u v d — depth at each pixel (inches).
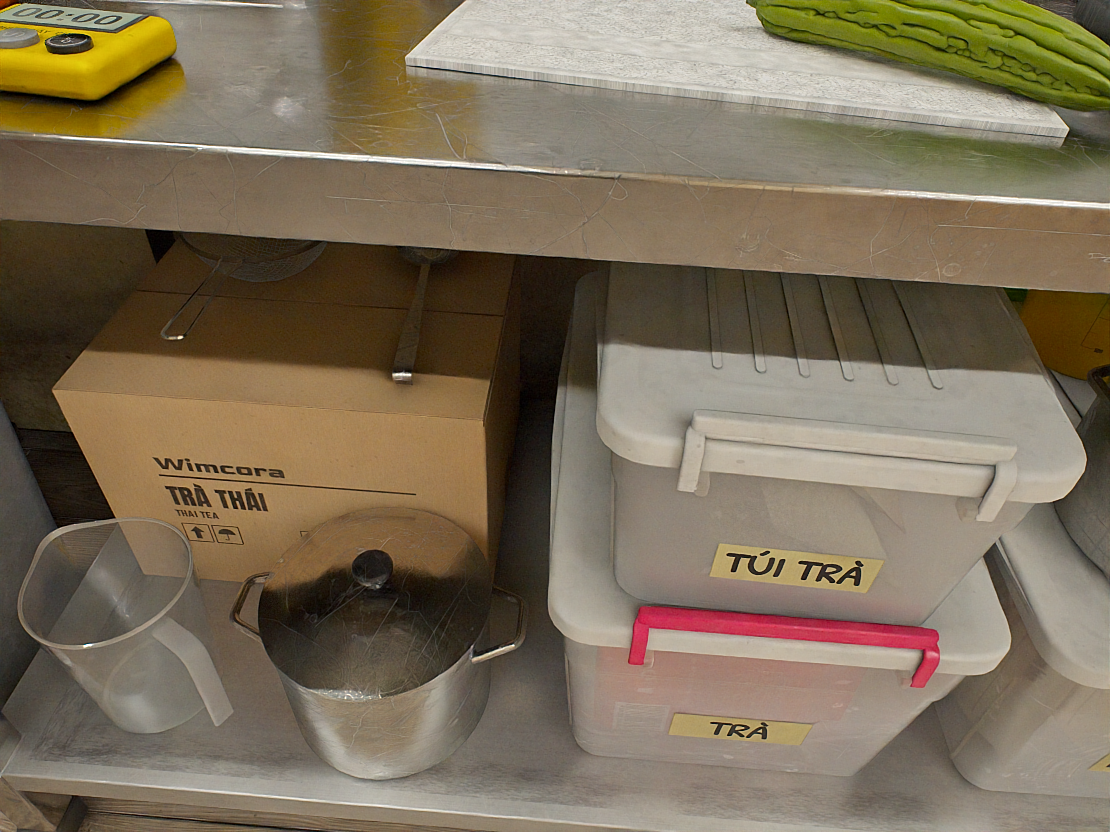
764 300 22.68
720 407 19.14
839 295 23.02
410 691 25.56
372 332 31.89
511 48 15.70
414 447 29.39
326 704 25.97
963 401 19.52
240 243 35.46
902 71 15.57
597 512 26.40
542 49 15.72
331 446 29.65
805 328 21.72
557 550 25.06
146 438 30.04
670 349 20.79
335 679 25.57
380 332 31.91
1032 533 26.42
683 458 18.10
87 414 29.41
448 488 30.75
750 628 22.62
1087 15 17.85
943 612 23.95
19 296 44.99
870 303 22.65
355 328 32.05
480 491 30.74
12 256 43.22
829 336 21.49
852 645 22.89
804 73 15.27
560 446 28.82
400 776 29.41
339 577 27.91
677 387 19.64
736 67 15.39
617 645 23.41
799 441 17.82
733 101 14.42
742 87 14.58
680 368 20.20
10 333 46.85
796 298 22.82
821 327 21.79
